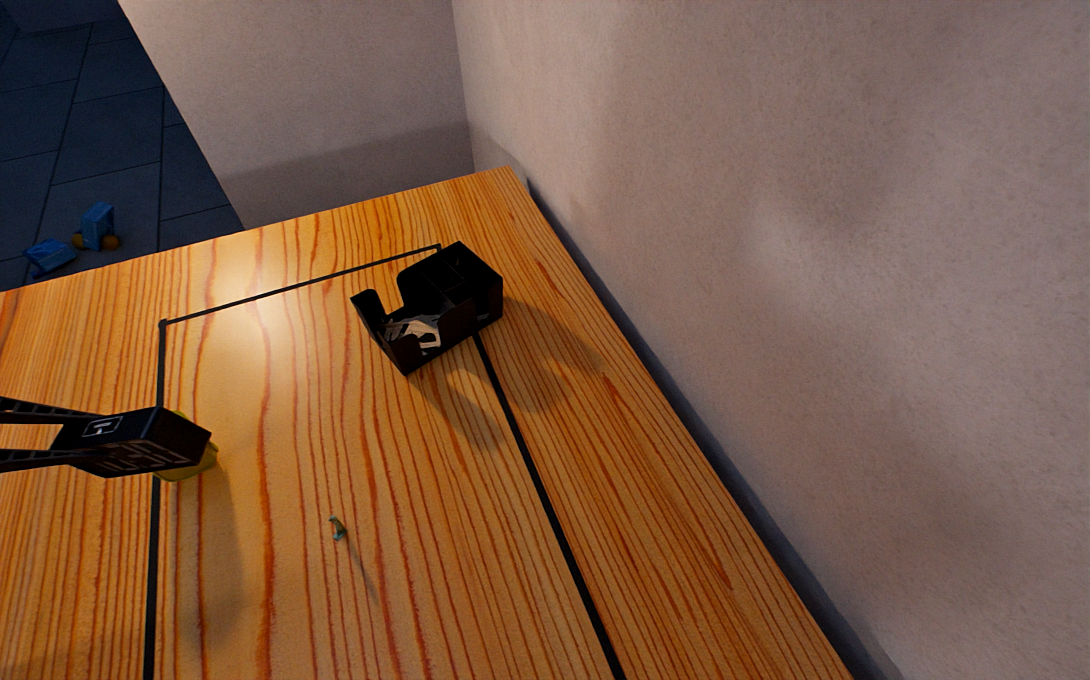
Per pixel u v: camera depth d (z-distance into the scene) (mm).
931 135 444
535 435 922
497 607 752
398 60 1646
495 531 819
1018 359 438
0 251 2370
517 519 830
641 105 830
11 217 2526
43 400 997
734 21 602
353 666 711
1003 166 403
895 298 525
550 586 767
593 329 1070
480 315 1095
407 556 799
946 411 514
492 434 926
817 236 591
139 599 771
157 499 867
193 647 730
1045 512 457
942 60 418
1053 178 377
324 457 907
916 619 640
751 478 885
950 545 560
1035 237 399
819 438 696
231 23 1420
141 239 2396
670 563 783
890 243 511
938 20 412
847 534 706
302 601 764
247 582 782
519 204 1334
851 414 630
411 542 812
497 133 1591
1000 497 491
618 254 1082
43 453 557
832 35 497
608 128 952
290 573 788
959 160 430
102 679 709
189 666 716
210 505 858
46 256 2208
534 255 1214
